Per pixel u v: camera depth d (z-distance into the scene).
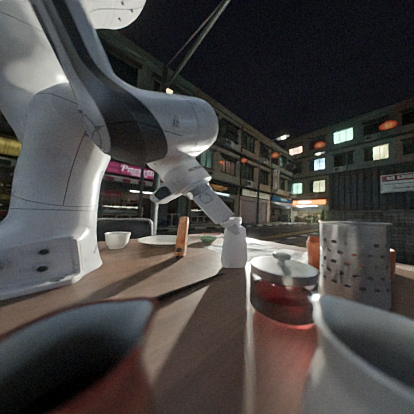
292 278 0.143
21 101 0.241
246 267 0.307
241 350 0.118
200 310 0.166
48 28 0.133
